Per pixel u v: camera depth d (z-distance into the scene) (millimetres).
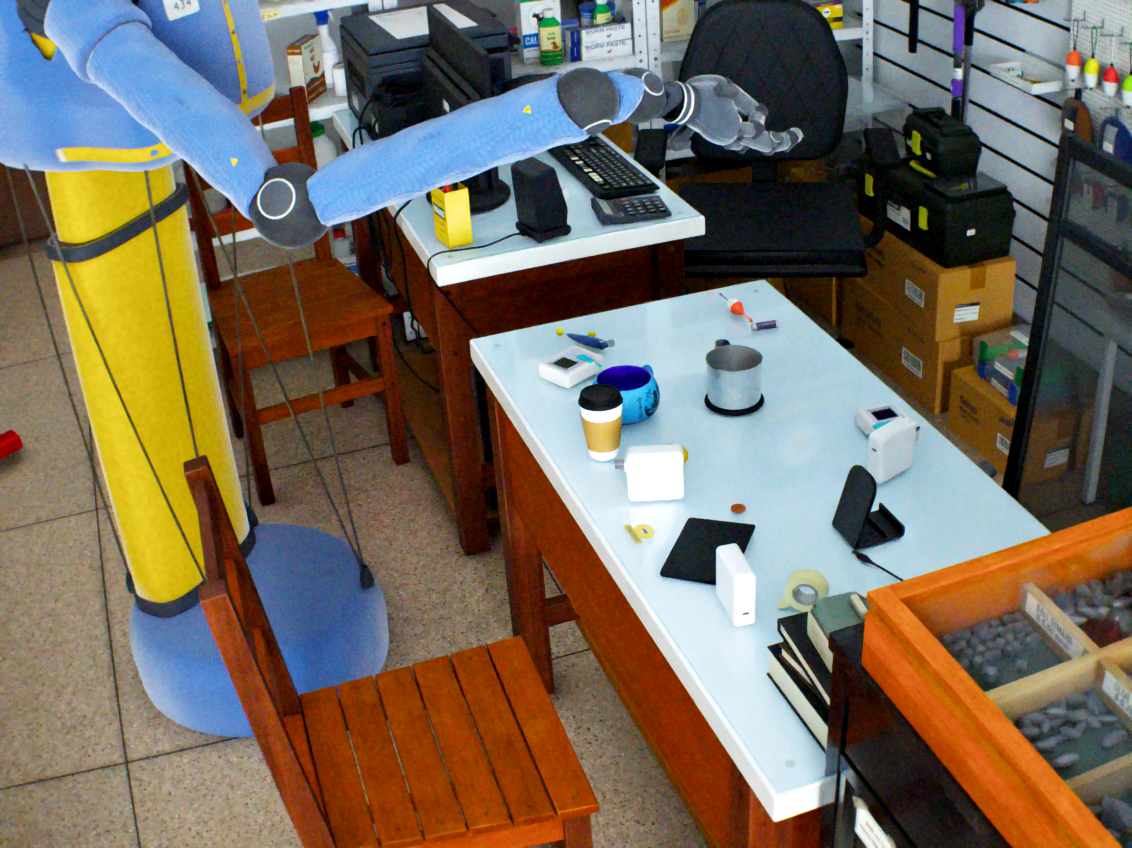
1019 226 3792
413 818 1912
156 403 2602
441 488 3410
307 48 3750
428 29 3161
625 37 4011
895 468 2038
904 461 2047
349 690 2160
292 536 3010
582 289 3050
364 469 3581
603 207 2955
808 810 1541
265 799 2557
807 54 3555
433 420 3680
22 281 4814
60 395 4023
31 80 2148
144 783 2593
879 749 1349
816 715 1567
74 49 1913
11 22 2130
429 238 2934
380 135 3301
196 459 1894
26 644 2983
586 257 3018
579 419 2252
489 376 2418
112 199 2398
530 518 2442
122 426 2552
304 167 1869
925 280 3554
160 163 2188
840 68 3569
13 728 2731
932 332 3576
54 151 2193
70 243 2377
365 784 1975
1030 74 3552
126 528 2679
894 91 4262
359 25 3527
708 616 1801
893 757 1322
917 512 1976
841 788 1460
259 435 3359
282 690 2088
